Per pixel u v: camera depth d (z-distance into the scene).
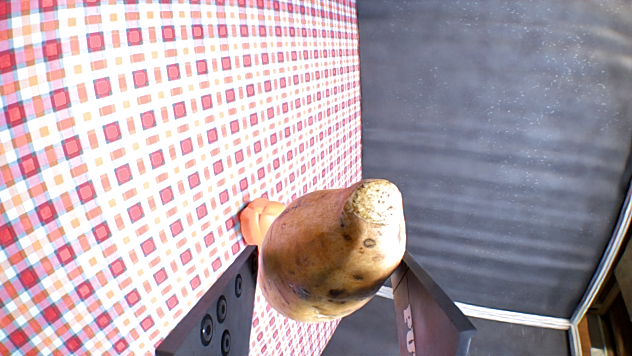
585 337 0.986
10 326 0.157
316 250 0.095
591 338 1.103
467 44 0.665
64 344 0.207
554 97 0.601
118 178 0.266
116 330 0.267
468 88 0.711
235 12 0.373
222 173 0.406
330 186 0.750
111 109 0.247
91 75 0.221
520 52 0.604
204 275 0.394
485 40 0.640
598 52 0.491
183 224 0.352
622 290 0.880
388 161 0.909
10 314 0.159
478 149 0.758
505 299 0.882
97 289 0.248
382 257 0.090
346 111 0.782
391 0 0.708
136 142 0.280
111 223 0.262
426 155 0.849
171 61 0.301
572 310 0.754
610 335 1.104
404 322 0.096
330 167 0.735
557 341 0.730
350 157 0.853
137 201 0.289
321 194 0.105
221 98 0.382
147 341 0.306
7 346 0.150
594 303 1.220
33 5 0.151
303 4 0.522
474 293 0.936
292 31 0.505
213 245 0.405
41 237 0.194
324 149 0.690
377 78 0.821
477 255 0.874
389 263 0.092
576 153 0.618
